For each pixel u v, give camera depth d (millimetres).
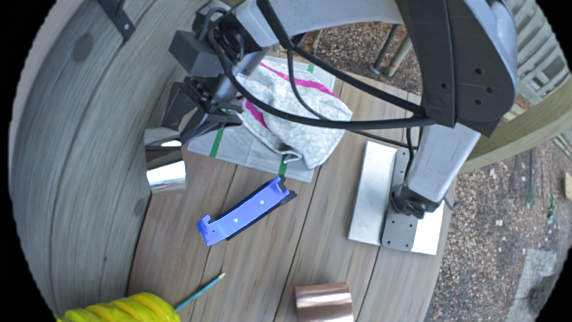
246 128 499
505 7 104
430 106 146
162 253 432
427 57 119
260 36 236
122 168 361
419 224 446
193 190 466
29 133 148
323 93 509
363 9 142
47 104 172
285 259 440
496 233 1307
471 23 85
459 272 1245
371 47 1618
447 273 1248
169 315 359
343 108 505
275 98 462
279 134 461
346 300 353
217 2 295
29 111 140
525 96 1598
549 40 842
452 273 1245
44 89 159
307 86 517
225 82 338
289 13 193
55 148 203
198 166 479
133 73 321
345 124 185
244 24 231
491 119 122
